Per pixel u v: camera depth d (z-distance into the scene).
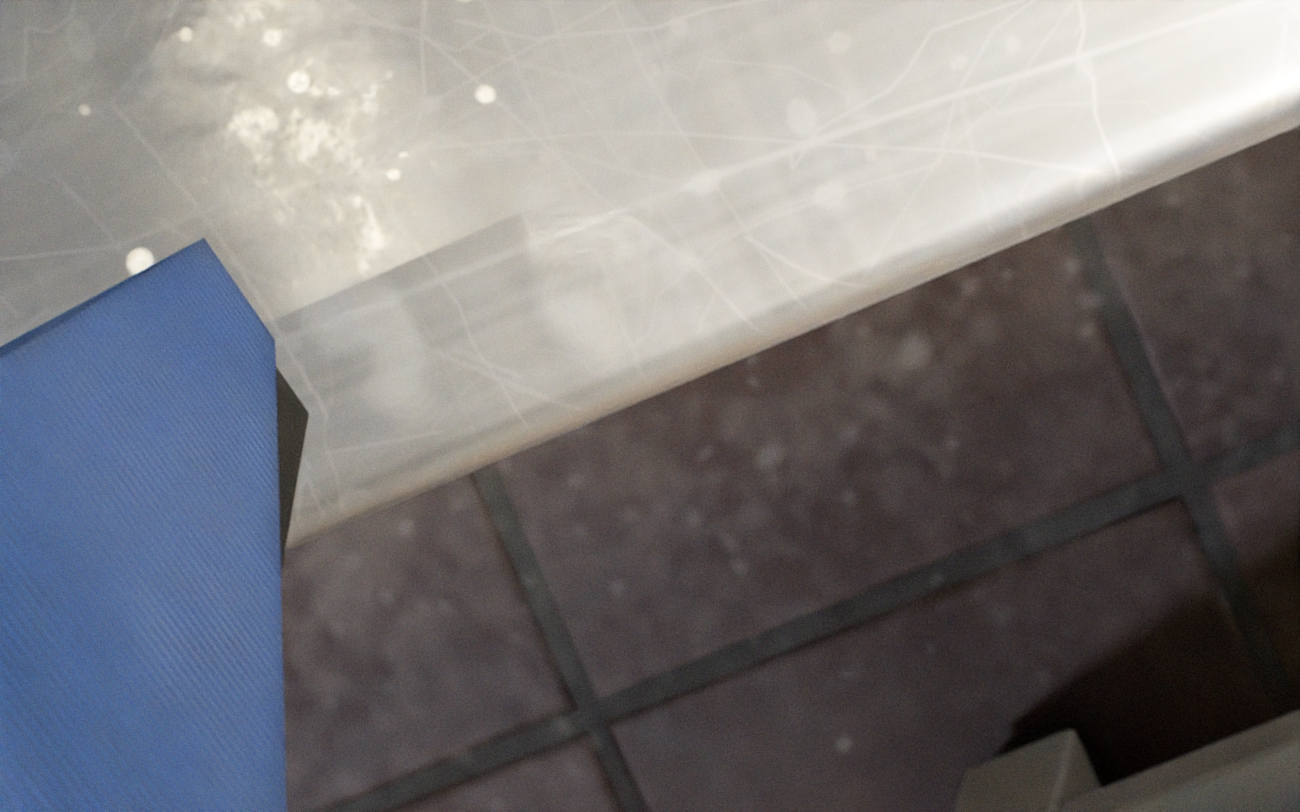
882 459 1.153
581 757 1.190
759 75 0.270
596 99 0.273
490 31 0.274
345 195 0.278
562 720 1.190
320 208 0.279
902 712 1.166
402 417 0.281
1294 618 1.137
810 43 0.269
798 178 0.271
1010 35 0.266
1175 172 0.269
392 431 0.281
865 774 1.173
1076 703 1.155
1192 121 0.265
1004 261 1.133
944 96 0.268
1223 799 1.010
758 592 1.169
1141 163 0.267
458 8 0.274
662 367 0.277
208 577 0.063
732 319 0.275
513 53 0.274
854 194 0.271
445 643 1.191
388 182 0.277
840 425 1.153
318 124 0.277
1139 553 1.141
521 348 0.278
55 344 0.062
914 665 1.162
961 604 1.156
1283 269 1.117
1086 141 0.267
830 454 1.155
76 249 0.283
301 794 1.210
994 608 1.154
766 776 1.179
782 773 1.178
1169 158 0.267
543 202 0.275
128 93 0.280
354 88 0.276
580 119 0.274
